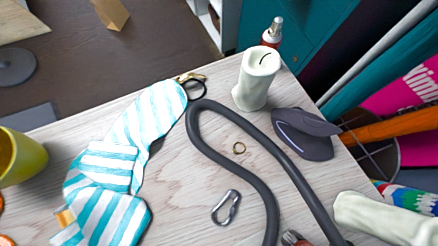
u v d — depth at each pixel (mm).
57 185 279
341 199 260
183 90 302
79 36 1425
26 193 277
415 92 630
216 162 274
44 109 1261
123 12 1413
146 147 276
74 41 1414
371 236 259
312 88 1152
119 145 289
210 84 322
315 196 227
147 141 276
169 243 258
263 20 793
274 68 201
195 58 1367
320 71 852
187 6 1496
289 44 715
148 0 1514
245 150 291
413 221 172
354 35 606
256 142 295
